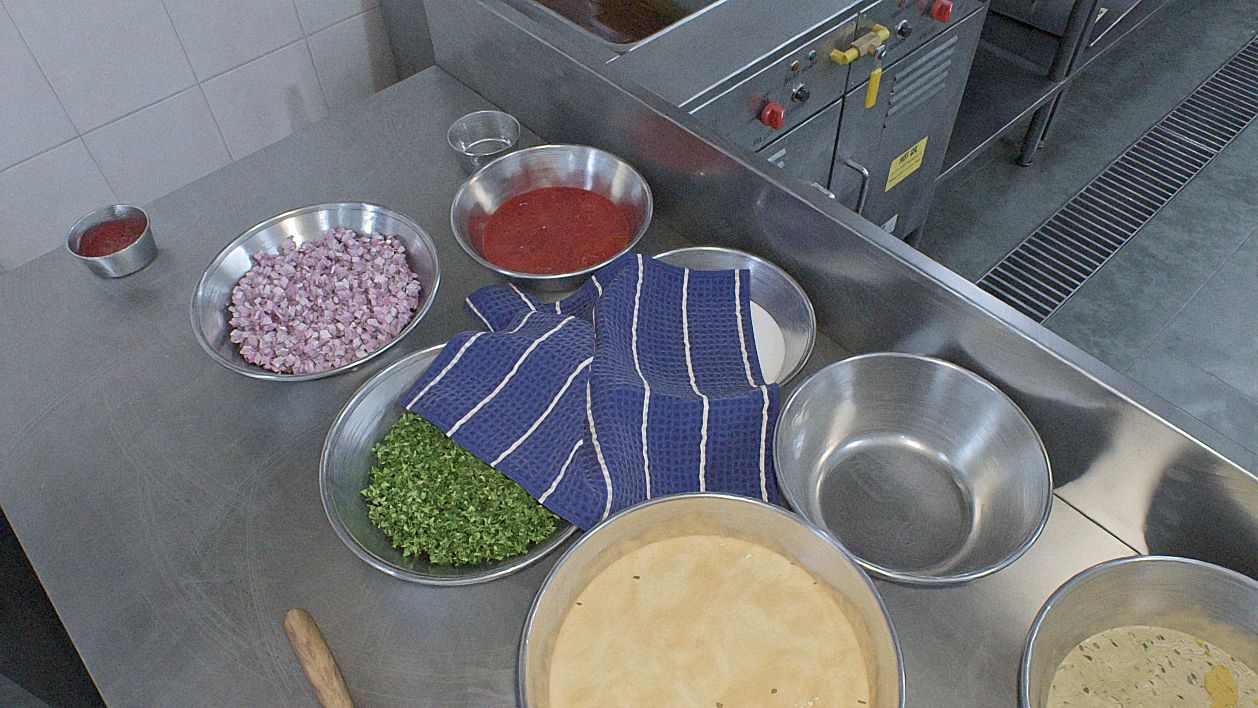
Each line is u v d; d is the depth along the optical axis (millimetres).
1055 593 649
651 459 783
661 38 1257
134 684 700
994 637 709
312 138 1145
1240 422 1855
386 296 909
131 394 885
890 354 791
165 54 1431
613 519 675
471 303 920
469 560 717
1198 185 2334
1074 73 2277
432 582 678
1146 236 2216
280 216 959
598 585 683
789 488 712
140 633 727
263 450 839
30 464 835
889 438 826
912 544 761
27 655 915
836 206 822
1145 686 658
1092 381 692
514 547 721
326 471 746
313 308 898
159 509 801
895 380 802
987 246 2205
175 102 1485
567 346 814
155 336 934
